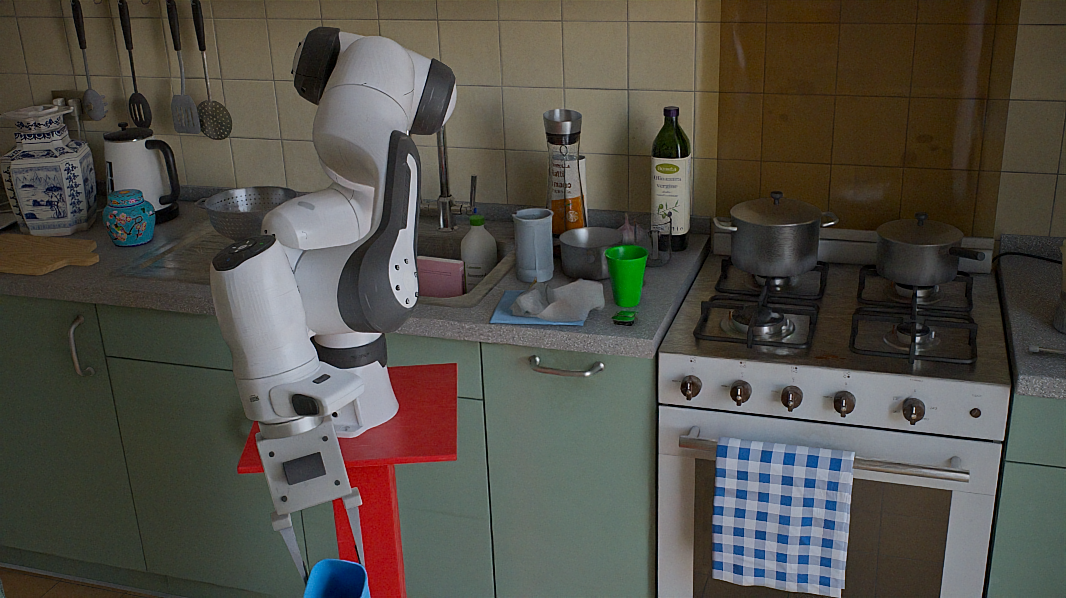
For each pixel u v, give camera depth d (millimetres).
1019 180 2341
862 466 1953
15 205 2724
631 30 2480
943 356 1995
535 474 2271
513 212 2698
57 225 2731
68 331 2526
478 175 2724
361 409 1827
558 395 2187
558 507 2283
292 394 1143
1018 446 1936
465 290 2458
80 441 2640
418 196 1291
